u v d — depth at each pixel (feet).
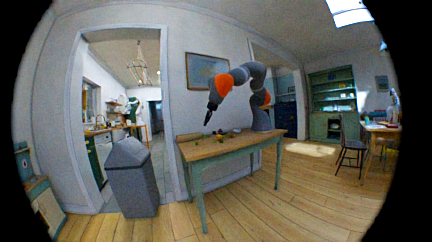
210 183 4.066
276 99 12.322
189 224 2.467
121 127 7.502
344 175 2.573
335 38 3.739
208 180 4.070
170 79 3.395
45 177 0.990
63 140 1.852
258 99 3.425
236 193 3.723
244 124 4.842
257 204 2.973
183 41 3.532
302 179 3.596
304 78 8.865
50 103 1.549
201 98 3.894
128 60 7.700
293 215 2.111
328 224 1.211
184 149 2.279
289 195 2.975
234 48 4.586
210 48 4.028
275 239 1.585
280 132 3.065
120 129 7.075
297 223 1.792
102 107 7.364
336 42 4.067
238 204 3.136
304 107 8.378
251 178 4.587
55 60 1.442
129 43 5.701
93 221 1.749
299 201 2.542
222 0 3.240
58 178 1.574
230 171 4.545
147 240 1.771
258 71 2.379
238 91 4.665
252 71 2.473
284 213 2.305
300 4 2.571
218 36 4.196
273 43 6.155
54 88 1.599
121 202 2.346
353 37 2.511
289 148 7.460
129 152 2.505
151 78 12.744
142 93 15.002
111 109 8.264
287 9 3.159
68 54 1.724
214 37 4.107
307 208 2.132
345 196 1.649
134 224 2.220
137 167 2.501
